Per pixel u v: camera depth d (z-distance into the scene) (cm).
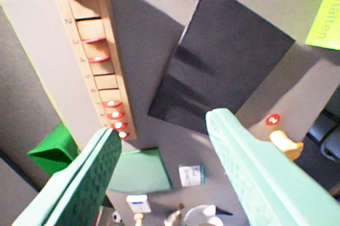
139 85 28.0
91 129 34.1
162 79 27.2
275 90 29.4
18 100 129.0
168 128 34.6
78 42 21.2
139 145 37.7
